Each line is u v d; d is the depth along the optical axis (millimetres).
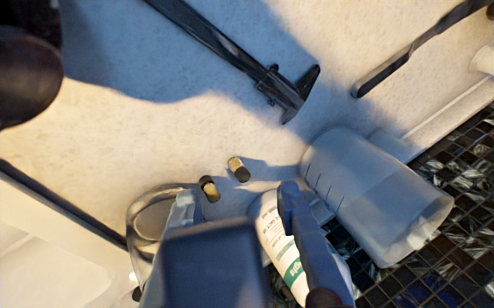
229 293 60
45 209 235
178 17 208
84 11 181
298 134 356
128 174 269
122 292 350
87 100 213
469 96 513
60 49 107
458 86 493
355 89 348
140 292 375
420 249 393
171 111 253
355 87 349
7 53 80
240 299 60
